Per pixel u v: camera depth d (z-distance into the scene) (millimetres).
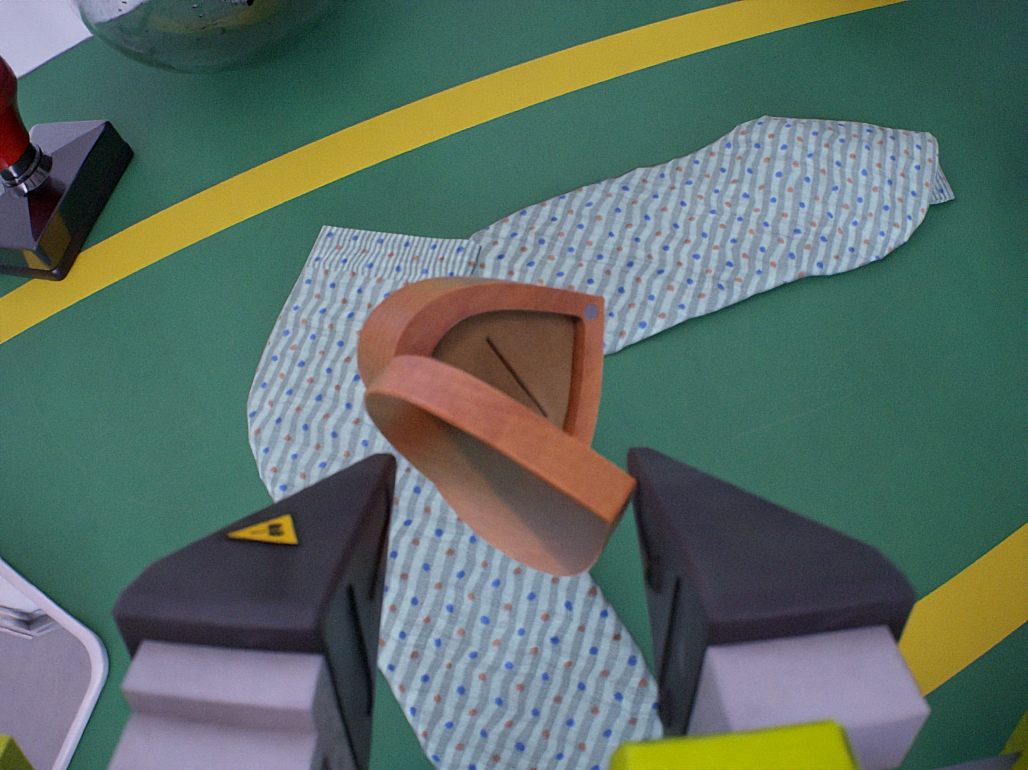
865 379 217
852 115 267
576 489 102
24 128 252
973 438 203
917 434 207
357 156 282
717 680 72
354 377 233
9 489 235
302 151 288
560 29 305
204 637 77
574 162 268
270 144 293
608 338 229
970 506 194
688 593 86
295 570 87
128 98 326
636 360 230
